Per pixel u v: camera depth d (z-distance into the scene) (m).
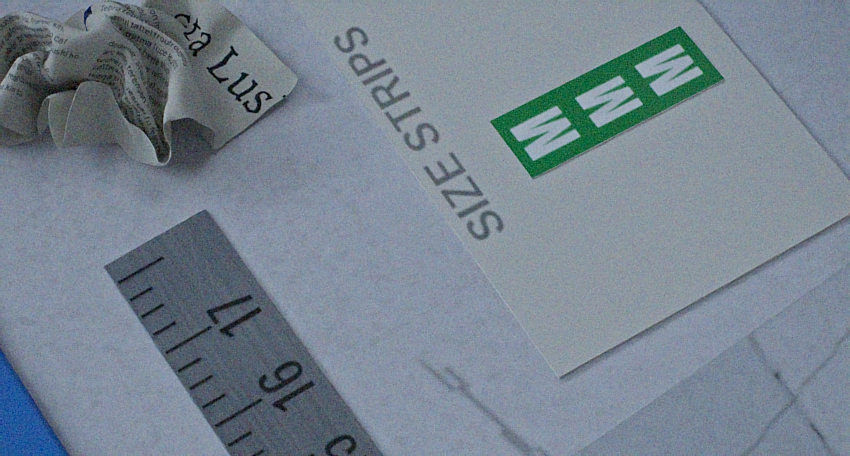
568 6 0.549
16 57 0.532
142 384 0.492
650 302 0.499
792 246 0.506
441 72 0.538
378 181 0.522
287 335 0.497
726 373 0.489
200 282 0.505
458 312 0.500
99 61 0.518
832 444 0.478
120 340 0.498
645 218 0.512
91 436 0.484
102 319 0.502
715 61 0.538
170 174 0.525
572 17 0.547
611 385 0.488
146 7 0.540
